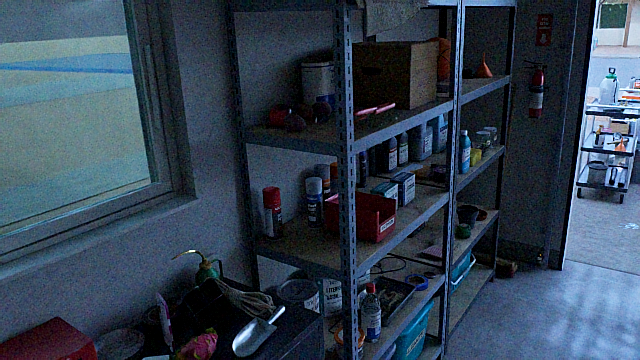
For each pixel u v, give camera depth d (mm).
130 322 1405
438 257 2462
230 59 1562
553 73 2991
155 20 1388
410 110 1859
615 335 2627
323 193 2009
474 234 2740
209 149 1559
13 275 1090
